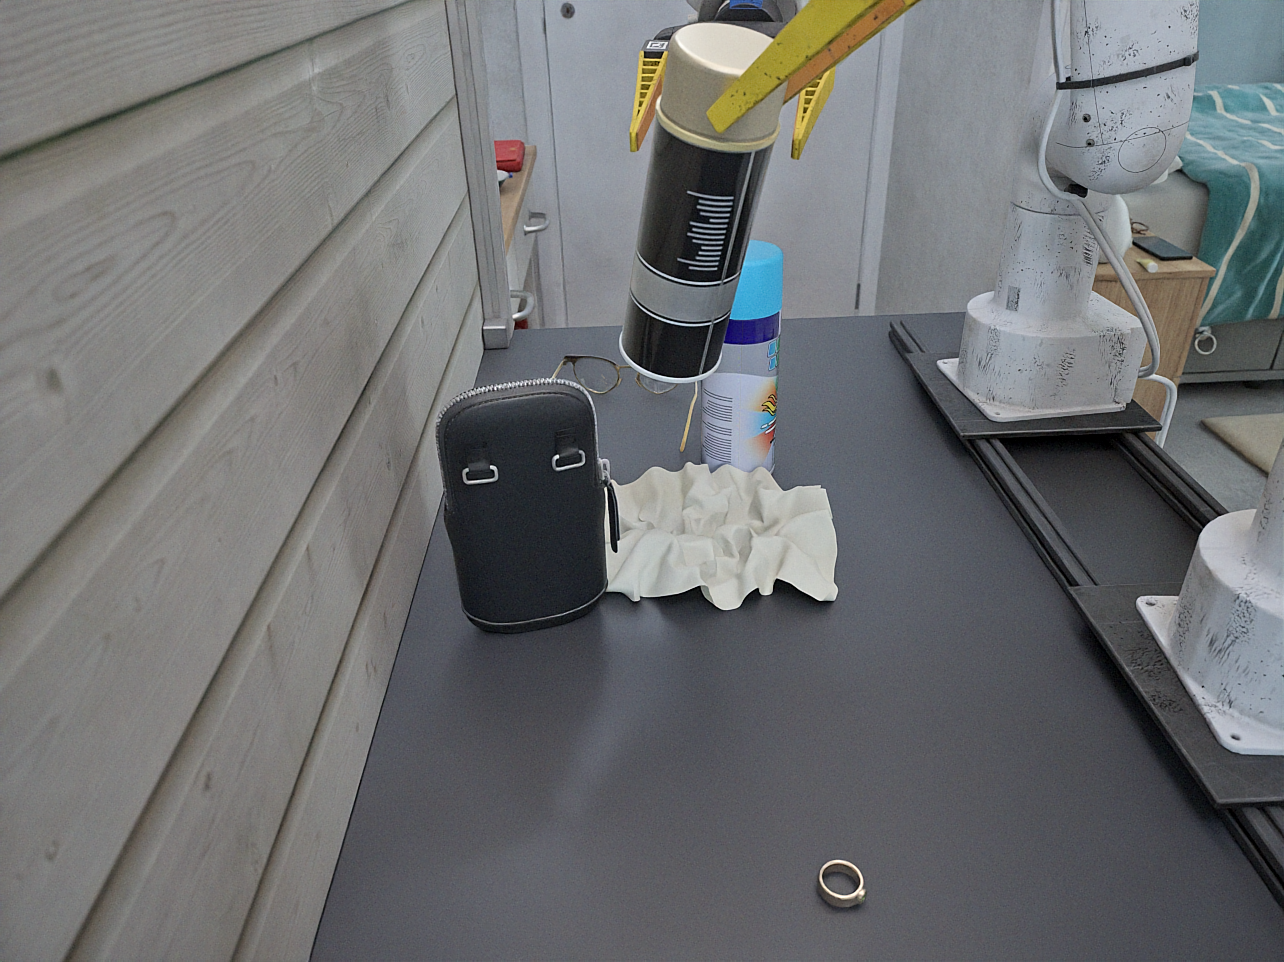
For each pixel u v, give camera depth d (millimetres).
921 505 758
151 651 307
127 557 295
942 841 483
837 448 844
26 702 243
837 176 2522
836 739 545
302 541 452
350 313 549
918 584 669
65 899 256
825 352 1032
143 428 308
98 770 274
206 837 340
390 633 607
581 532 605
